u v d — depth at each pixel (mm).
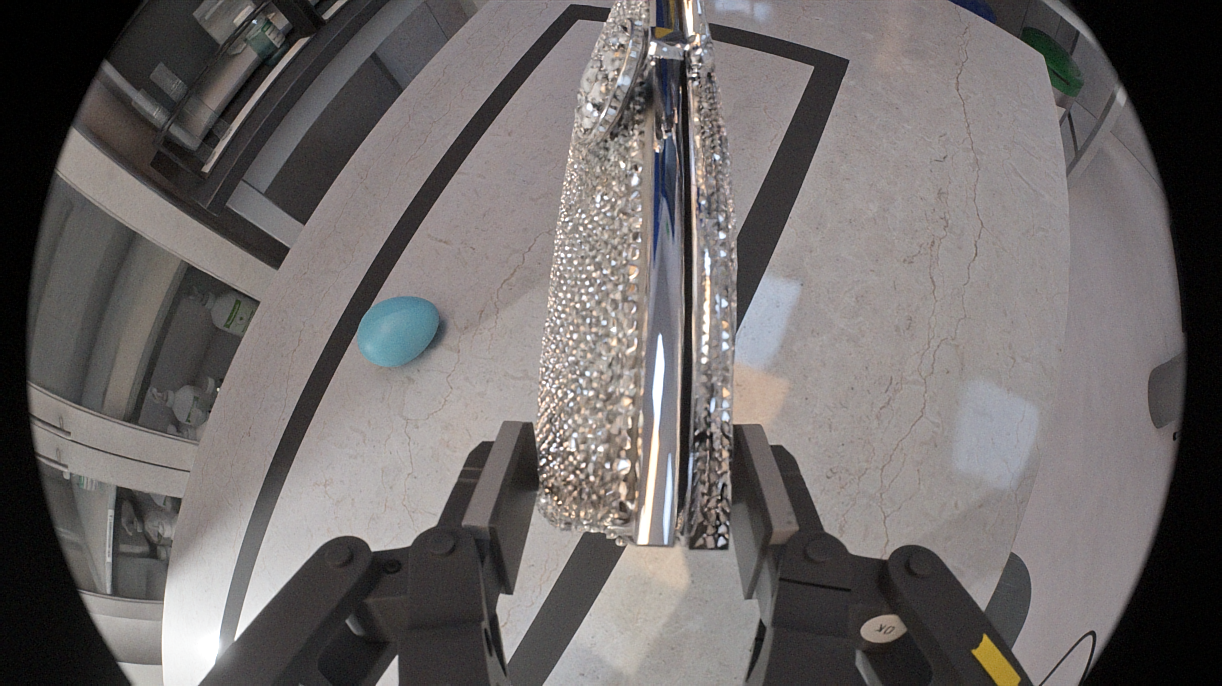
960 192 347
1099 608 605
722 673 287
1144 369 755
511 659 320
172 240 461
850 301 346
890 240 351
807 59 425
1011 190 335
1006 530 263
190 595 406
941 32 405
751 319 360
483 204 451
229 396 469
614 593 322
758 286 366
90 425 377
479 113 496
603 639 313
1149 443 684
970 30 398
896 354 326
